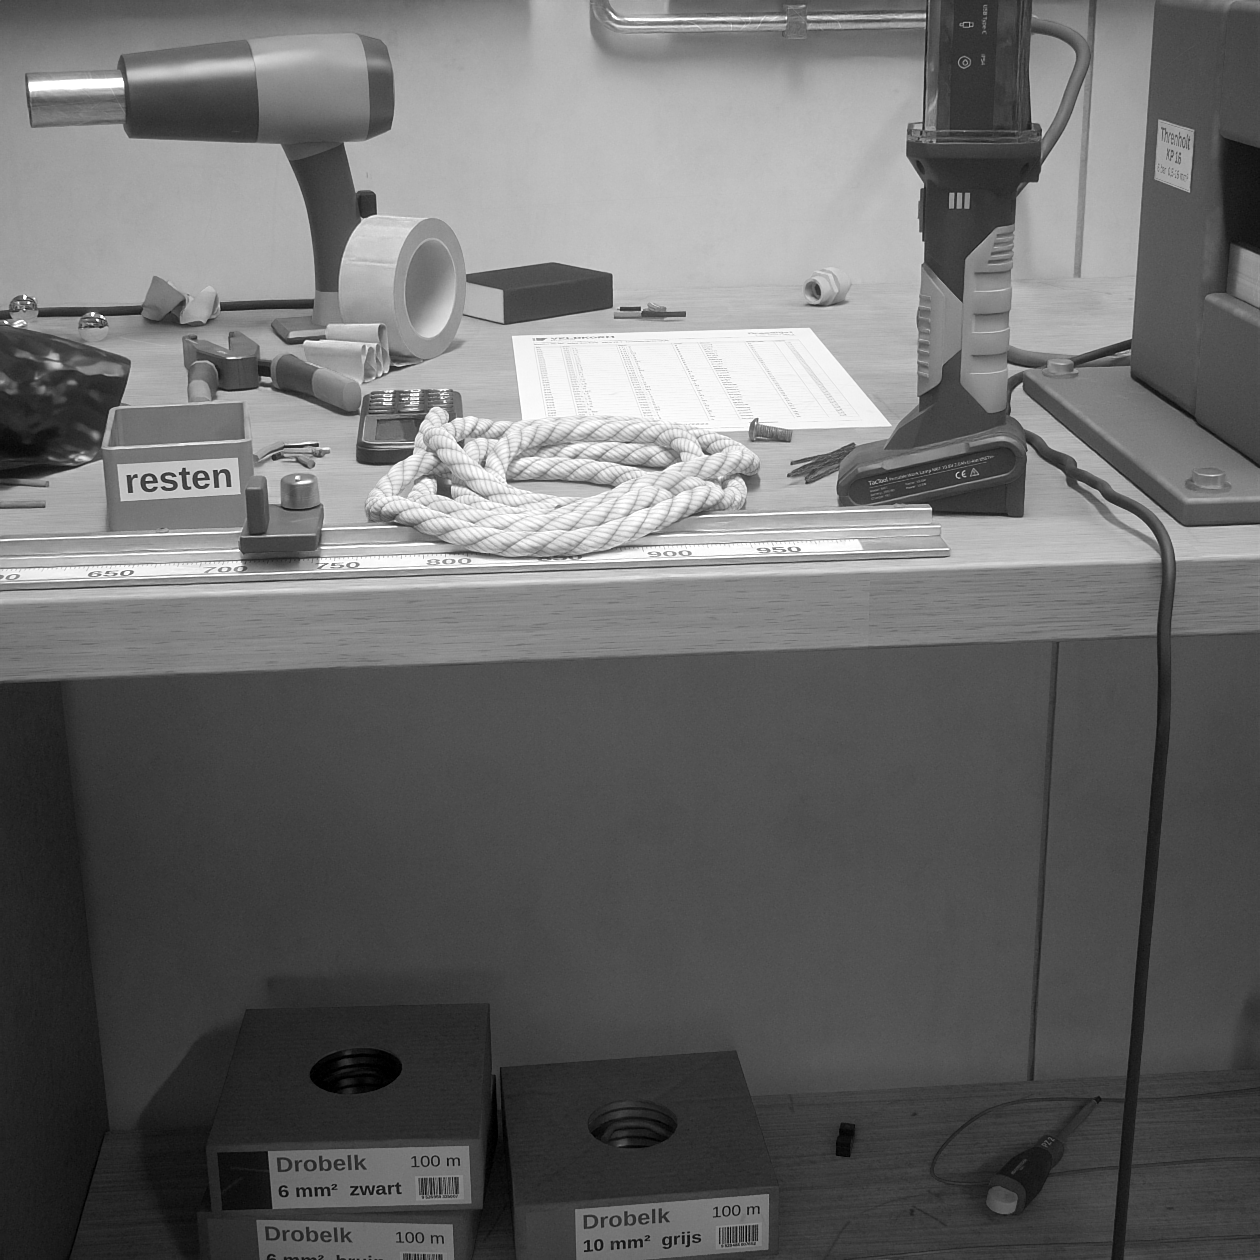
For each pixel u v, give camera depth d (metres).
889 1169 1.694
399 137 1.580
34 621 0.911
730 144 1.602
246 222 1.591
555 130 1.587
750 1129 1.640
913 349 1.393
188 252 1.595
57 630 0.914
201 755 1.731
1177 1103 1.782
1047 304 1.544
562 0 1.557
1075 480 1.073
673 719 1.755
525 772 1.760
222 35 1.545
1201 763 1.809
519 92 1.576
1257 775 1.818
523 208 1.605
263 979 1.803
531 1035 1.843
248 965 1.798
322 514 0.959
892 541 0.958
